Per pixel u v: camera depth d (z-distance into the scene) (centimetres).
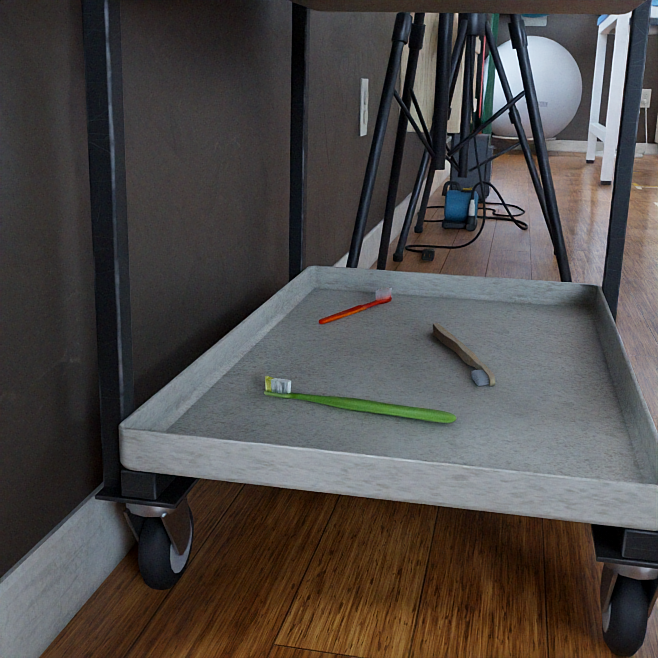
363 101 180.8
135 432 63.9
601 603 65.4
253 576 74.7
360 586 73.6
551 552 79.8
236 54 100.8
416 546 80.2
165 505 65.2
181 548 71.1
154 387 84.6
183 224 88.7
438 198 326.5
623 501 57.8
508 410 78.4
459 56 218.8
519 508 59.4
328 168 154.9
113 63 59.9
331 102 153.1
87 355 70.4
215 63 94.2
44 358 63.8
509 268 204.1
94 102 60.2
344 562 77.2
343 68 160.9
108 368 65.2
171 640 65.9
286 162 126.4
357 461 60.9
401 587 73.6
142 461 64.4
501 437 72.3
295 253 119.0
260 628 67.6
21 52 57.8
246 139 107.0
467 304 116.0
